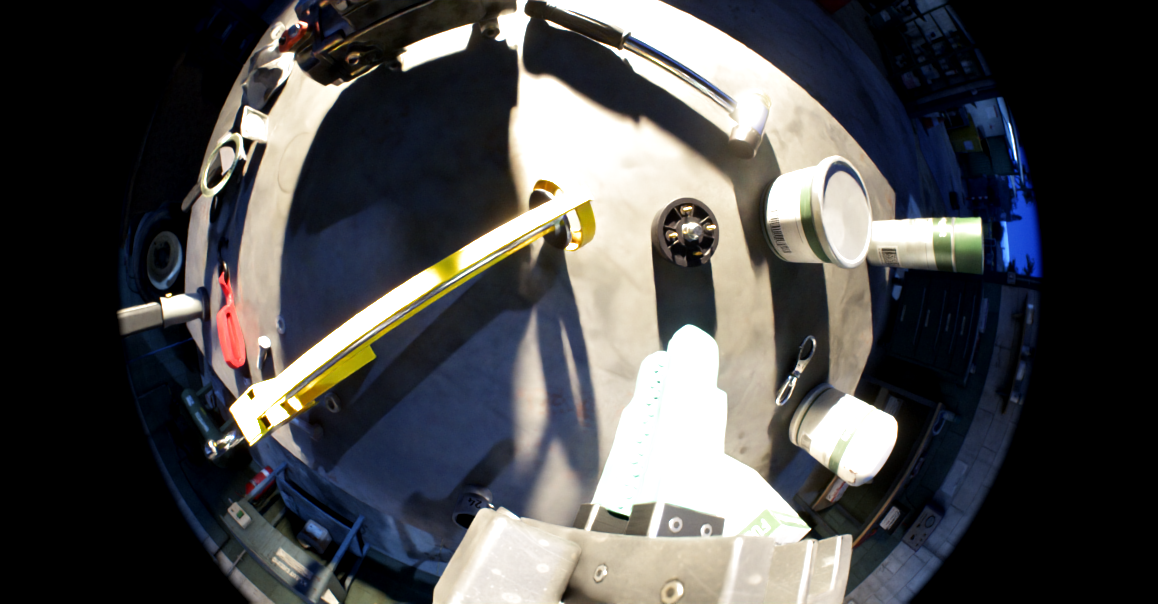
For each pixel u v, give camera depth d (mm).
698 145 228
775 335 252
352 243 206
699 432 71
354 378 215
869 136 1197
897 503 539
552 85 212
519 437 234
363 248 207
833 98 1139
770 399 259
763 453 268
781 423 266
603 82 216
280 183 187
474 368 225
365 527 1067
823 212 159
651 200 228
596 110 218
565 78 213
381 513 1070
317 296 204
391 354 217
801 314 254
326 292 206
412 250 213
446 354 222
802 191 180
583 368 234
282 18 135
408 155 205
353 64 131
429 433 226
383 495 226
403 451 225
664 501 53
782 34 1071
